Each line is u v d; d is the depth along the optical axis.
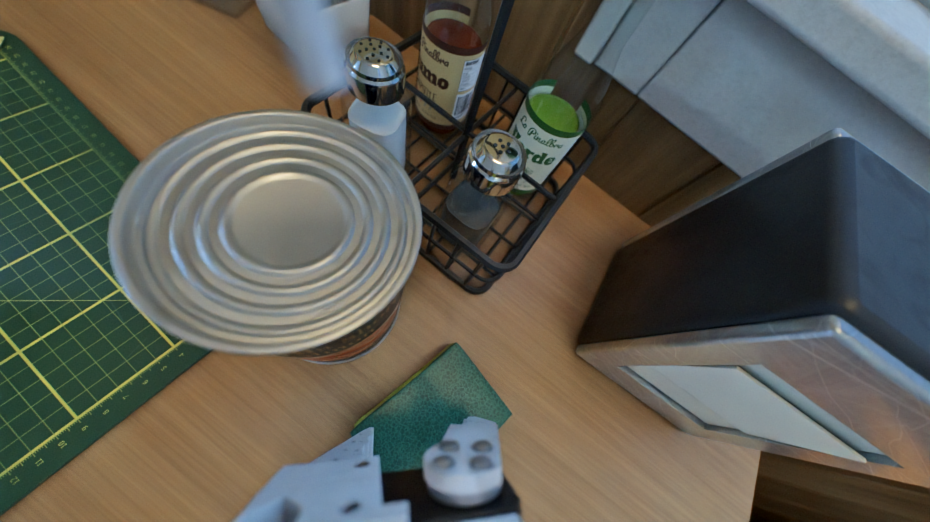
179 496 0.148
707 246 0.163
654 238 0.219
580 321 0.236
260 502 0.064
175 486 0.149
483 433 0.093
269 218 0.091
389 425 0.160
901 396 0.094
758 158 0.234
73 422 0.146
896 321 0.093
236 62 0.244
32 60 0.202
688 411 0.198
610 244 0.270
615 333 0.189
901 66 0.148
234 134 0.097
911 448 0.108
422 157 0.255
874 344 0.092
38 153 0.183
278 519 0.065
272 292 0.083
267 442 0.164
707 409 0.180
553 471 0.193
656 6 0.208
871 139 0.191
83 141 0.192
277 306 0.083
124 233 0.076
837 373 0.101
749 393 0.137
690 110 0.239
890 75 0.152
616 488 0.199
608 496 0.196
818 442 0.136
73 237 0.173
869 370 0.093
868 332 0.093
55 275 0.165
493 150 0.142
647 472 0.207
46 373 0.150
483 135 0.147
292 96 0.245
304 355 0.106
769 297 0.113
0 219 0.167
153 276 0.077
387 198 0.104
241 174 0.093
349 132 0.106
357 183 0.103
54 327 0.157
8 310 0.155
